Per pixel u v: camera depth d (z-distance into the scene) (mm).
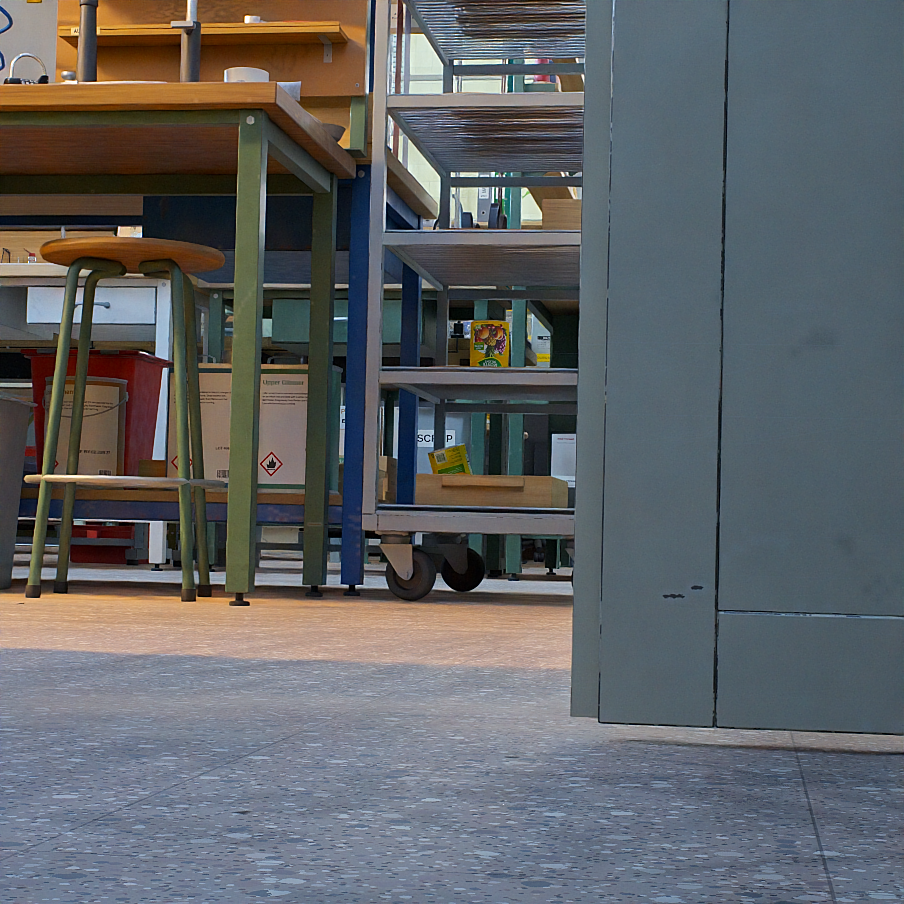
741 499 1156
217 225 4004
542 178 4359
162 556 5641
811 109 1161
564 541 8459
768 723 1146
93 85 3201
